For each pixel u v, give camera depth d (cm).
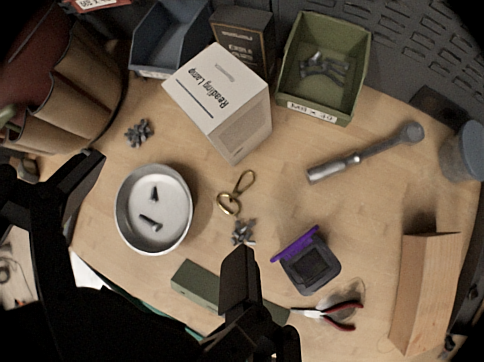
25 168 43.9
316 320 35.9
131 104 47.2
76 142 38.4
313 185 39.7
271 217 39.9
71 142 36.9
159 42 39.4
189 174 42.8
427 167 37.1
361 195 38.4
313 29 31.3
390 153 38.6
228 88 26.8
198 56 28.2
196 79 27.6
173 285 38.0
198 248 40.6
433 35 20.5
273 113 42.5
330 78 33.1
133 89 47.8
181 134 44.2
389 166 38.3
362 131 39.9
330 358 34.1
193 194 42.2
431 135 37.8
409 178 37.4
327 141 40.5
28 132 26.0
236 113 26.8
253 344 7.4
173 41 38.9
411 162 37.8
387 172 38.2
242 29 29.2
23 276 153.5
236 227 38.8
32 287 149.9
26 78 21.2
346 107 32.8
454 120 33.4
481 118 27.5
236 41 32.7
